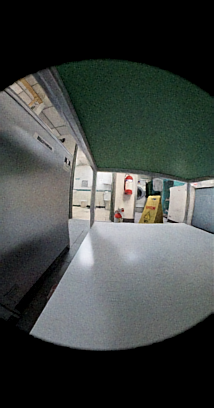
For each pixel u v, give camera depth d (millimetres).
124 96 95
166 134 229
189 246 324
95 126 253
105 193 3679
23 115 92
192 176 605
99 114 184
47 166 331
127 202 1610
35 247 270
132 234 583
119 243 452
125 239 504
